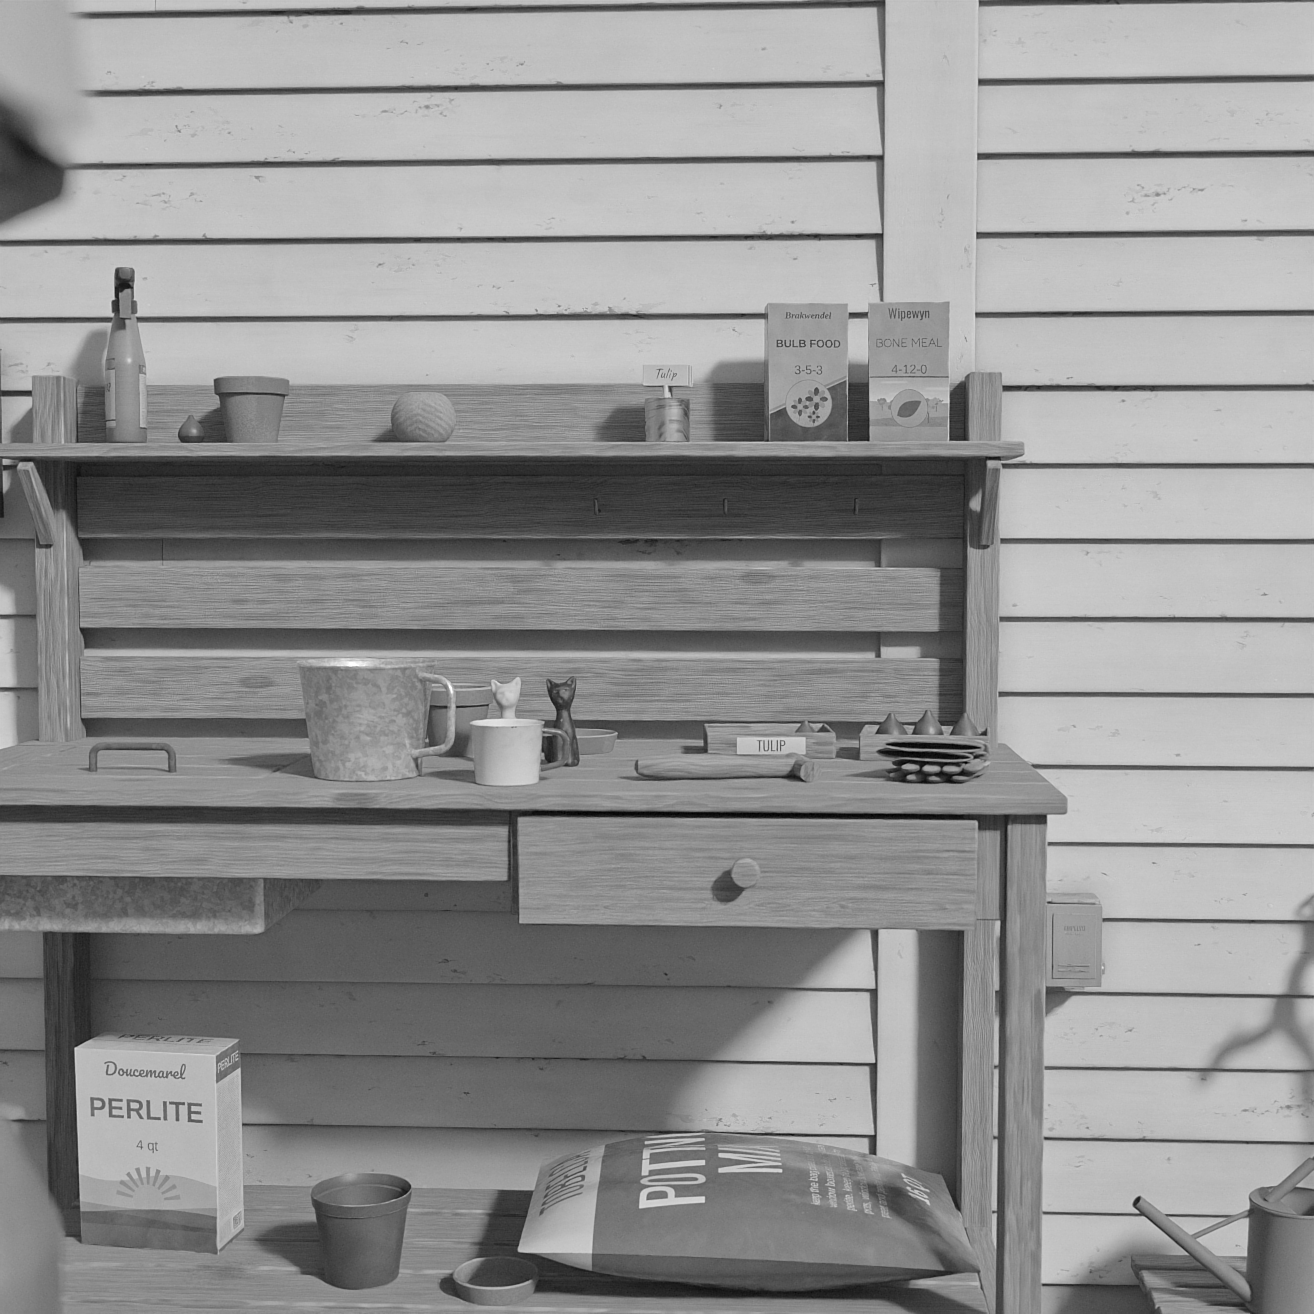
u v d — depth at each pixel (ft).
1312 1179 9.256
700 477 9.071
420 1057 9.470
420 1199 9.244
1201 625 9.133
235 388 8.781
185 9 9.179
